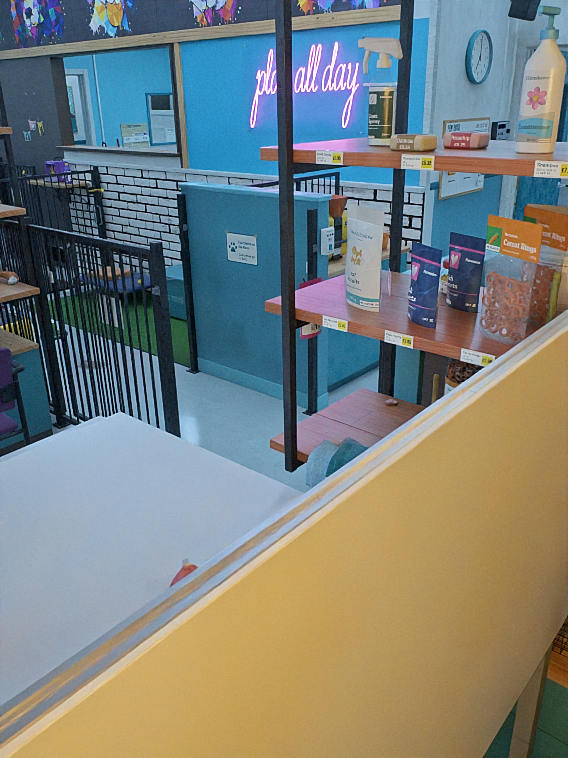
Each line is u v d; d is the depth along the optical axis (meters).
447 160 1.199
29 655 1.091
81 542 1.368
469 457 0.582
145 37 5.416
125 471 1.626
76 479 1.596
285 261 1.503
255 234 3.827
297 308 1.562
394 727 0.604
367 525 0.459
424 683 0.640
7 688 1.030
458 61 4.143
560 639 1.527
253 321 4.071
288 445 1.696
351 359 4.206
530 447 0.721
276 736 0.432
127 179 6.153
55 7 6.093
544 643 1.055
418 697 0.636
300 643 0.426
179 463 1.657
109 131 8.546
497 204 5.109
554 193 5.747
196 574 0.360
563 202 7.363
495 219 1.299
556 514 0.897
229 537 1.375
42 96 6.687
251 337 4.129
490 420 0.601
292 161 1.425
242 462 3.426
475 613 0.715
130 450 1.723
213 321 4.323
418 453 0.496
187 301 4.373
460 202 4.636
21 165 7.057
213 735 0.373
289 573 0.394
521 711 1.254
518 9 4.370
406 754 0.651
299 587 0.407
